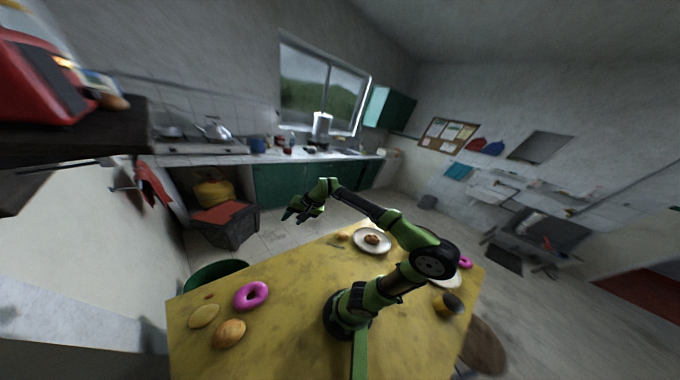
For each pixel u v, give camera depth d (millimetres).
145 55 1018
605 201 1663
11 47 194
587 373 1090
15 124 230
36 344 235
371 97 2254
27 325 231
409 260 285
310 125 2147
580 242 1752
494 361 731
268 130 1760
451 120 2348
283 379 404
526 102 1826
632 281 2186
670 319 1699
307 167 1759
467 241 2228
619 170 1560
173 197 1189
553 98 1692
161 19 969
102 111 391
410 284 307
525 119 1870
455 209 2702
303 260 722
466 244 2158
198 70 1187
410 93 2633
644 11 948
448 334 574
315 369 430
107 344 332
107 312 364
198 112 1332
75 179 448
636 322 1569
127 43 956
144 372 483
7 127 225
